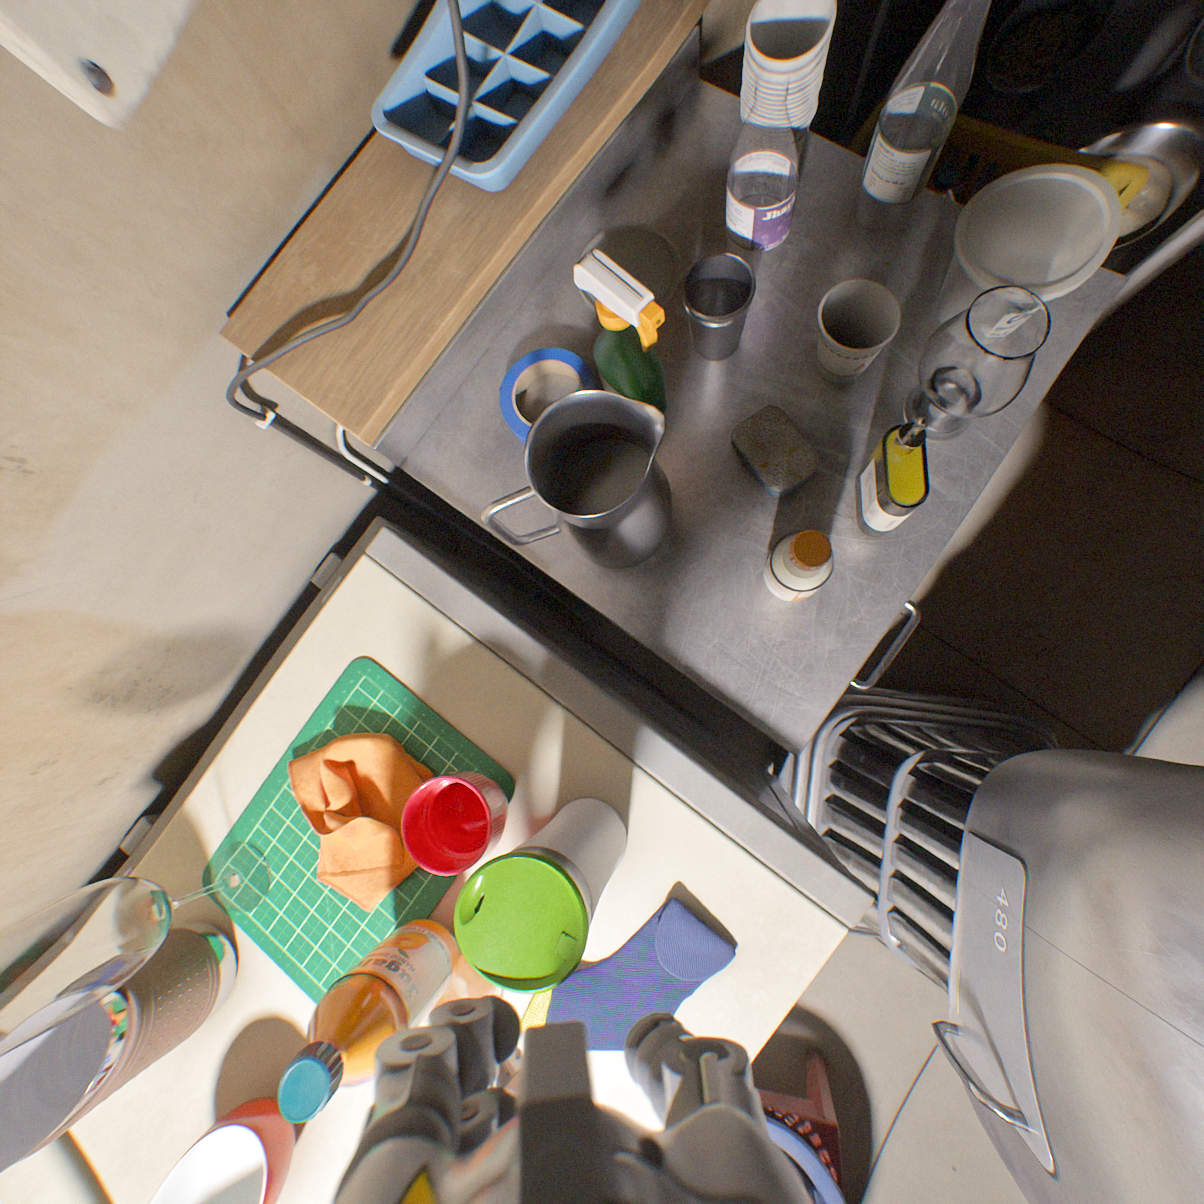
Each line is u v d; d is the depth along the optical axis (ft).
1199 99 4.063
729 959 1.854
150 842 2.431
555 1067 0.401
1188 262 4.751
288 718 2.204
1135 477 4.558
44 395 1.381
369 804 2.094
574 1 1.540
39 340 1.325
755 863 1.913
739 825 1.931
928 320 2.301
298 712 2.202
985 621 4.564
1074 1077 1.380
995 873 1.690
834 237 2.404
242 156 1.417
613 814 1.950
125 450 1.587
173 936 1.990
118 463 1.591
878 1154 4.163
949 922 2.279
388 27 1.527
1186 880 1.262
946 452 2.219
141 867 2.200
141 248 1.362
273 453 2.020
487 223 1.492
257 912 2.103
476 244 1.487
